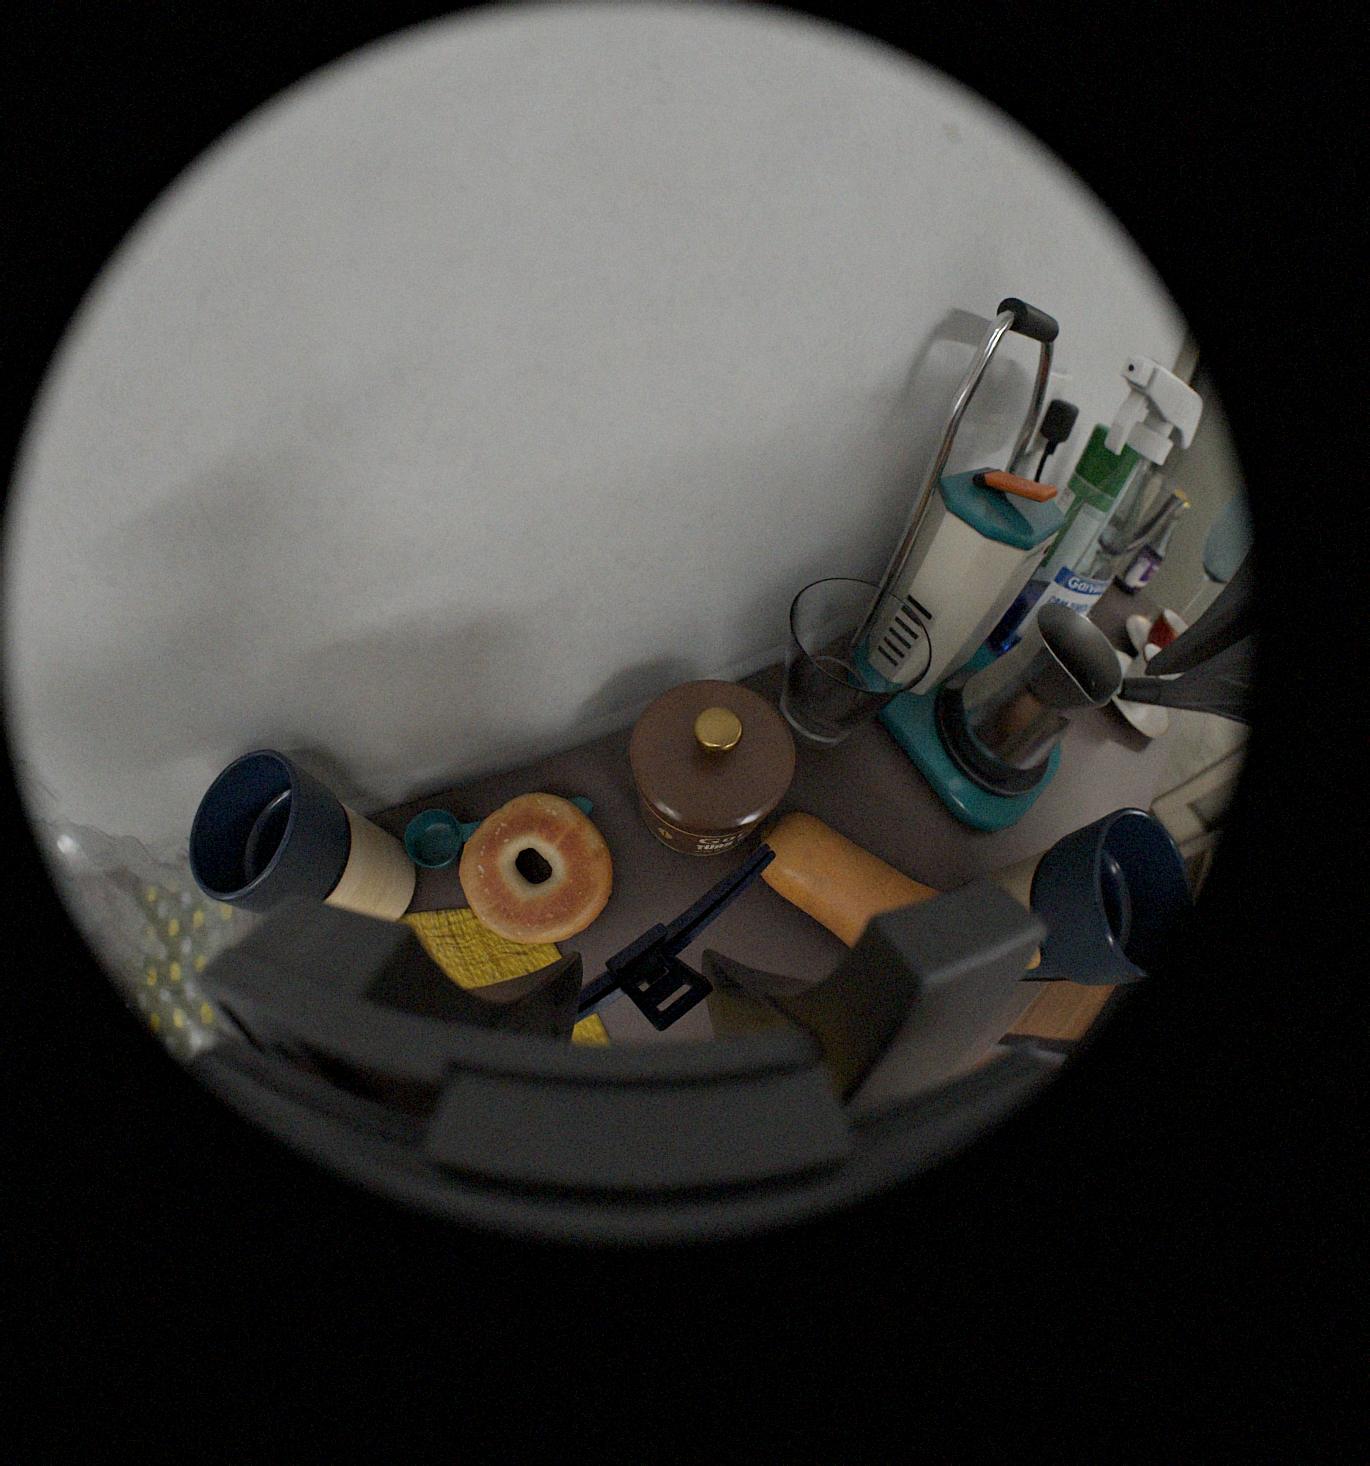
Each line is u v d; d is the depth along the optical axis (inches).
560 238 3.39
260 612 4.86
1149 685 5.00
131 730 4.62
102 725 4.15
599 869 7.67
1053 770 7.71
